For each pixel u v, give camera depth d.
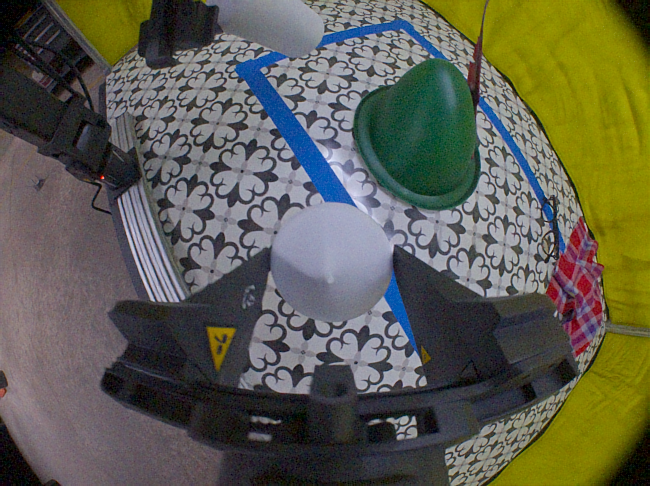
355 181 0.323
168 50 0.089
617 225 0.265
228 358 0.080
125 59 0.344
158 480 0.738
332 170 0.323
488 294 0.312
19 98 0.062
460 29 0.401
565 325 0.311
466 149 0.262
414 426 0.278
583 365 0.303
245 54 0.349
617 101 0.155
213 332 0.071
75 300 0.884
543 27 0.213
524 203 0.340
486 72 0.386
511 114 0.371
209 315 0.069
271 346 0.287
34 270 0.863
